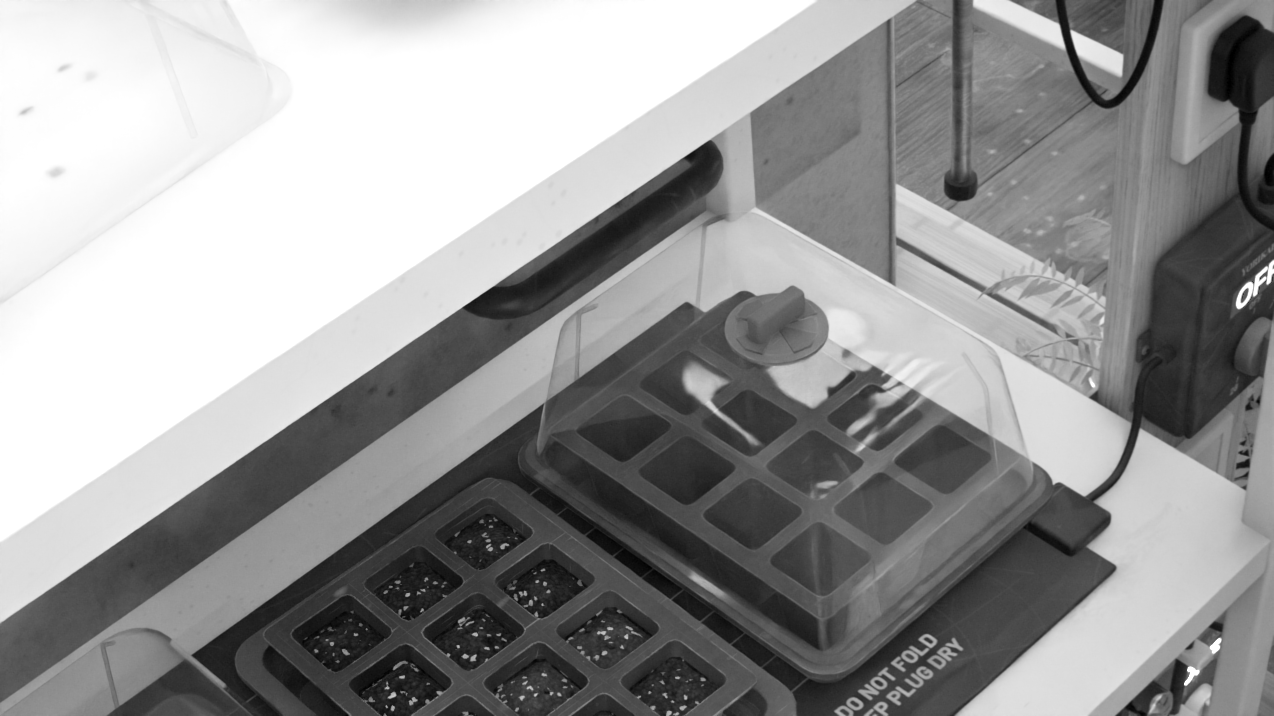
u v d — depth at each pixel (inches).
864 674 44.06
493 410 50.72
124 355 23.71
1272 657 86.25
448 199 24.69
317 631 44.57
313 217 24.81
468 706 42.68
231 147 25.88
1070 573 44.99
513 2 27.07
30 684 47.16
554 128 25.29
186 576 48.62
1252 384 64.37
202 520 49.82
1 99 27.22
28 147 26.46
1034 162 108.18
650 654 42.55
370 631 44.42
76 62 27.52
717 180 33.84
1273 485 44.03
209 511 49.82
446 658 43.19
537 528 45.12
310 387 23.93
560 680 42.88
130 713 46.04
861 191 60.23
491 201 24.57
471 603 44.29
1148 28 40.25
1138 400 46.71
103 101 26.87
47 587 22.85
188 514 49.43
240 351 23.49
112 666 47.19
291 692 45.53
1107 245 103.50
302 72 26.69
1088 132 109.18
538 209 24.90
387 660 43.54
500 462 49.37
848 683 43.97
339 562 48.05
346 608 44.82
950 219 79.56
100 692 46.75
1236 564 44.70
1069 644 43.99
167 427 22.88
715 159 33.88
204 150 25.92
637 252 55.18
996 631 44.28
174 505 49.01
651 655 42.55
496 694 42.92
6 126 26.82
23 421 23.24
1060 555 45.35
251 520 50.86
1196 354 46.59
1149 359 47.72
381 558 45.16
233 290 24.17
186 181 25.57
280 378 23.57
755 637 43.53
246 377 23.23
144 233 25.04
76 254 24.97
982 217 105.98
